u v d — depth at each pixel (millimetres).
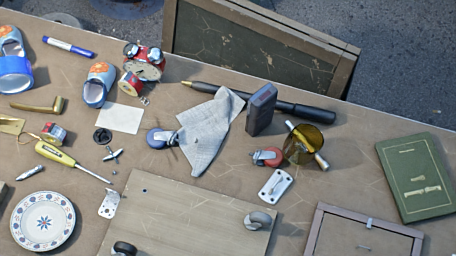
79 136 1605
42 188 1547
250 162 1585
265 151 1566
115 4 2610
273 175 1565
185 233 1489
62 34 1728
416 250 1484
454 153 1605
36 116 1626
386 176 1573
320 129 1626
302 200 1546
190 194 1528
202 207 1515
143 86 1641
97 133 1609
